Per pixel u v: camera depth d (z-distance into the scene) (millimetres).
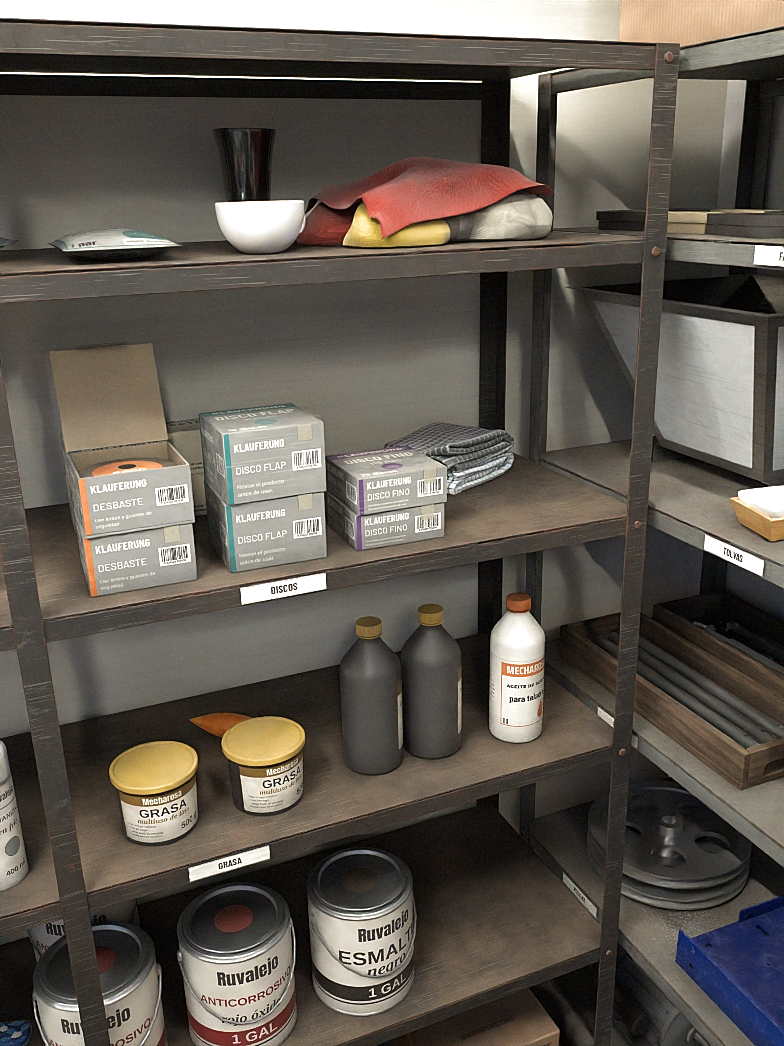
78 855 1204
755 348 1274
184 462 1162
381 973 1511
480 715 1614
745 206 1744
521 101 1623
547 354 1672
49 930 1510
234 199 1332
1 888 1233
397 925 1502
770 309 1654
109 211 1421
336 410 1659
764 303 1669
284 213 1117
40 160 1365
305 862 1883
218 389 1566
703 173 1808
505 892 1791
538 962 1628
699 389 1438
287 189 1513
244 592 1184
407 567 1271
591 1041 1979
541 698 1523
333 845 1941
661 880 1721
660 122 1217
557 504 1446
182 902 1785
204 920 1467
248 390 1586
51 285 996
